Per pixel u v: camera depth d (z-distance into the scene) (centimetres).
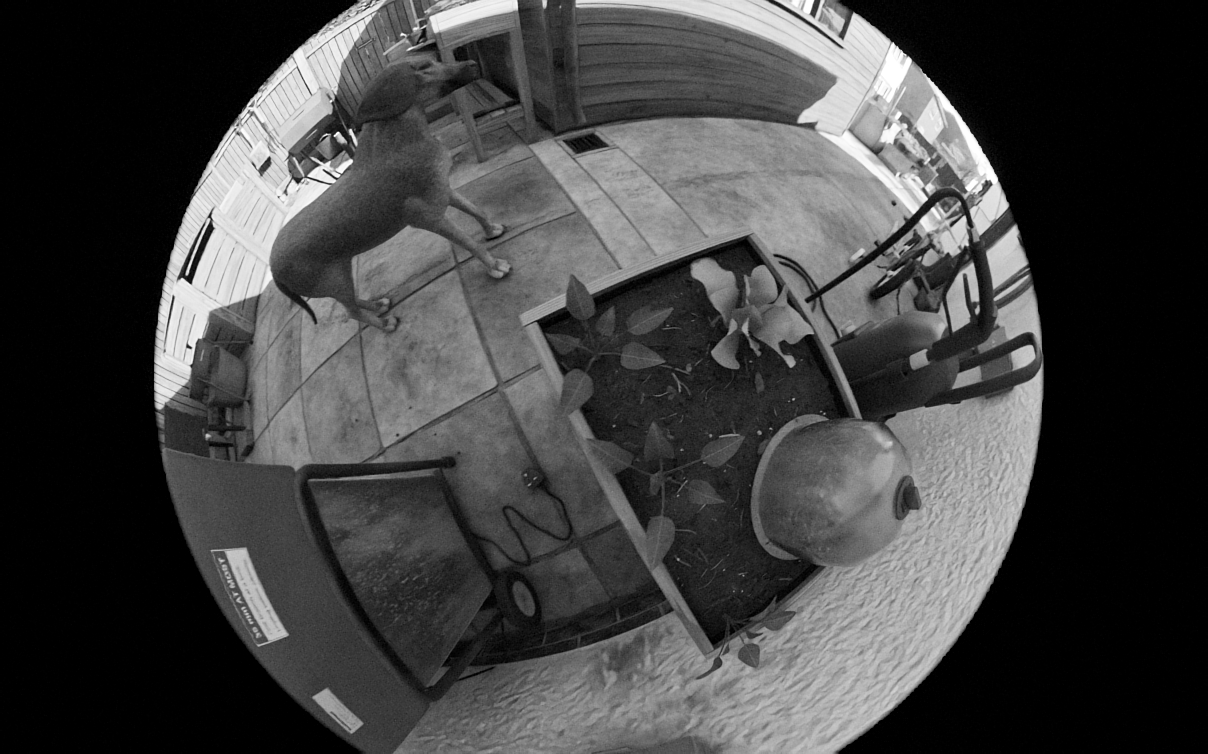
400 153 32.7
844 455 32.7
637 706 21.0
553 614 58.0
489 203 88.2
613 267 80.9
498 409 71.1
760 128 111.3
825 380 34.8
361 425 69.2
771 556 29.1
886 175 126.4
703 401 34.6
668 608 49.0
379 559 50.0
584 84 75.9
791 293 35.4
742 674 19.8
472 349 74.9
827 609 21.7
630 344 28.5
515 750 11.1
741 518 30.6
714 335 36.4
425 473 66.7
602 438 33.1
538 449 69.0
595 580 60.9
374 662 11.7
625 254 81.9
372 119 22.0
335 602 14.0
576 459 68.5
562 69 65.0
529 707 24.1
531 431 70.0
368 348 75.3
